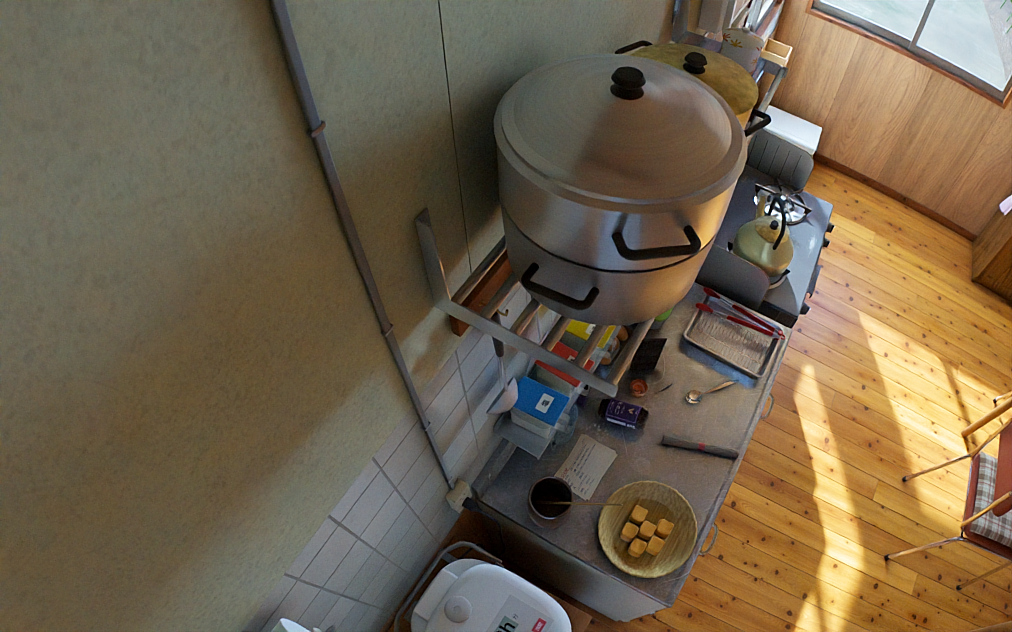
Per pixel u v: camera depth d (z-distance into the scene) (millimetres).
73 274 262
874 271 2768
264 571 601
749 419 1463
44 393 267
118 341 311
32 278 236
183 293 349
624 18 814
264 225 393
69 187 238
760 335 1607
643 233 512
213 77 293
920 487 2098
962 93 2352
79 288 269
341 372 583
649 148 493
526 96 552
